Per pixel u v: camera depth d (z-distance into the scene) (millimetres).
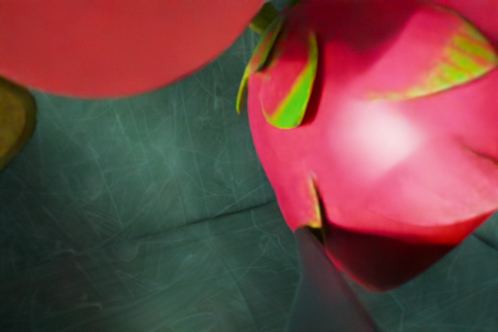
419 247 118
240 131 304
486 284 297
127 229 295
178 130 281
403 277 125
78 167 260
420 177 110
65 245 278
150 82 63
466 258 316
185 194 305
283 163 133
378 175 116
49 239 271
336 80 119
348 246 130
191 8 61
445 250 116
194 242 303
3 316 243
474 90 108
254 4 66
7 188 245
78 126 249
